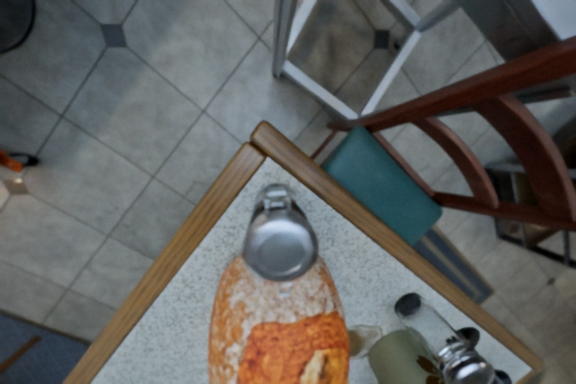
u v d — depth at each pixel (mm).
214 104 817
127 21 699
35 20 663
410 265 253
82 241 901
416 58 884
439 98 297
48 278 928
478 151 1076
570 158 982
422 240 1203
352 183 494
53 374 1090
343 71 854
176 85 778
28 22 649
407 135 986
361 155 478
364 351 291
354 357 292
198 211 191
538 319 1648
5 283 905
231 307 152
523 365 373
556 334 1762
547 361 1883
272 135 180
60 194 831
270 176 192
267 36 775
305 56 815
